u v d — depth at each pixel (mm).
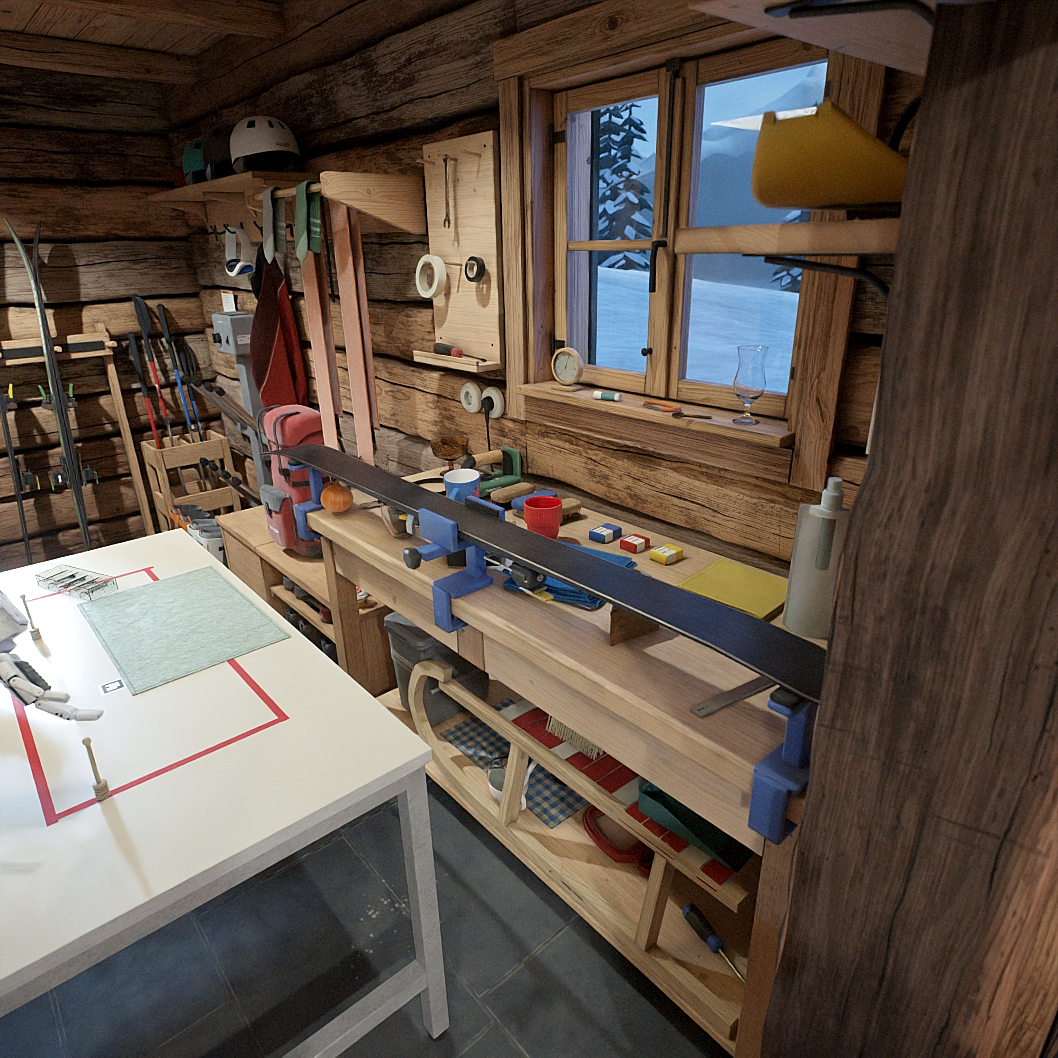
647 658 1144
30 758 1174
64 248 3177
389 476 1604
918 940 633
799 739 868
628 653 1159
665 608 986
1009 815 549
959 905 598
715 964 1358
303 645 1489
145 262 3400
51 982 869
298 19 2216
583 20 1399
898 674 588
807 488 1307
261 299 2676
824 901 705
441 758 1835
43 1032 1477
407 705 2100
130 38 2623
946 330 488
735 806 1009
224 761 1156
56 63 2596
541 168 1653
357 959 1612
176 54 2845
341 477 1606
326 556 1920
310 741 1198
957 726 563
